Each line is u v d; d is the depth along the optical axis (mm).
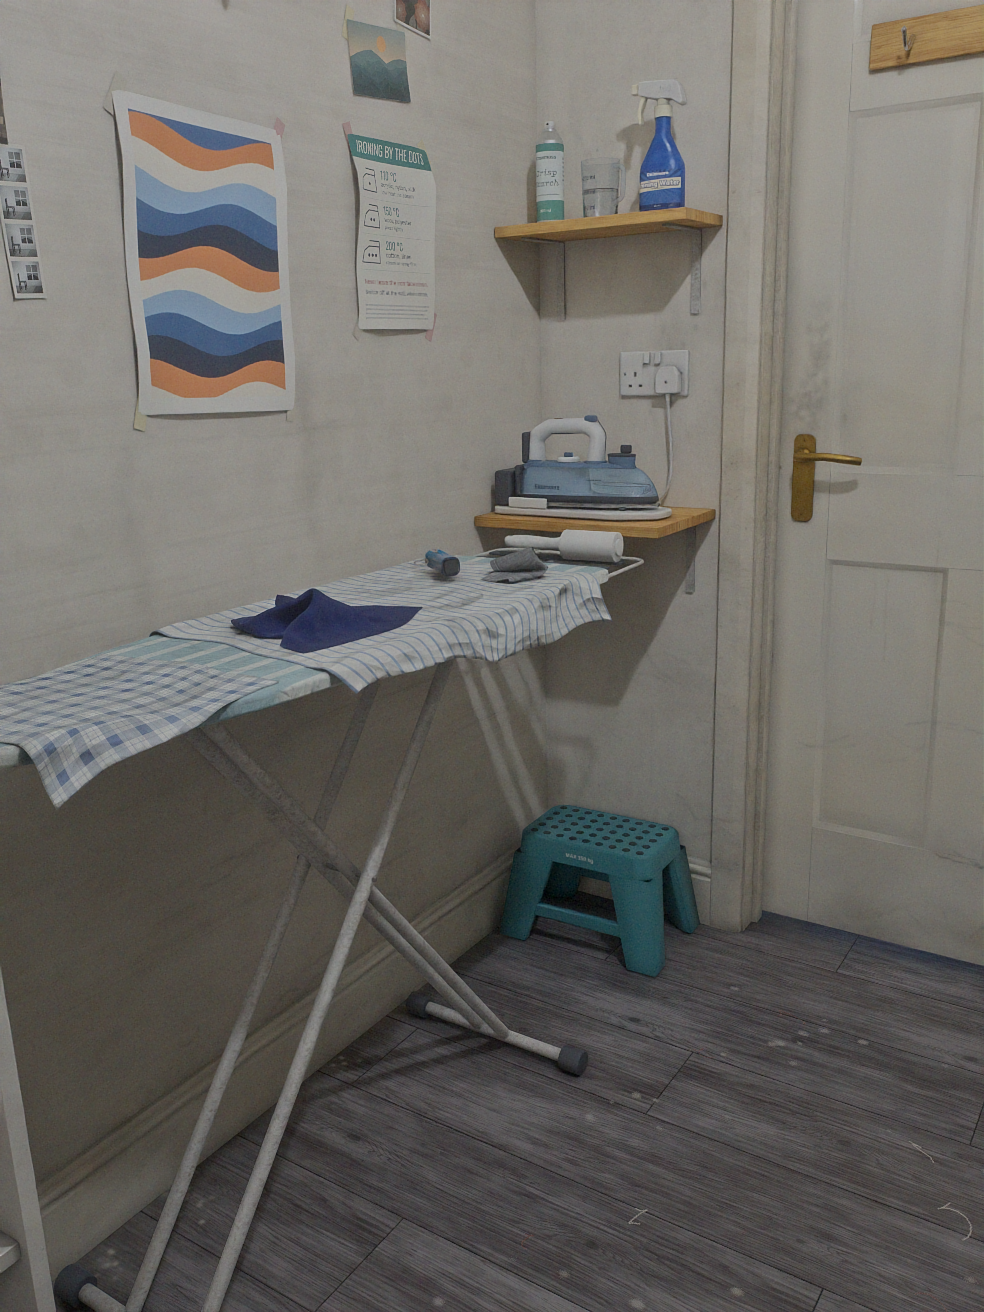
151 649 1374
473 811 2294
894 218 1945
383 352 1876
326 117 1696
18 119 1280
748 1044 1969
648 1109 1809
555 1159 1702
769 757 2315
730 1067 1907
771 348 2075
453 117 1959
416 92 1866
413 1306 1446
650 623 2304
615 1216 1586
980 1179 1635
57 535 1389
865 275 1995
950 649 2061
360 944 2022
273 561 1715
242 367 1608
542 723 2494
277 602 1526
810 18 1942
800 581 2189
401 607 1555
